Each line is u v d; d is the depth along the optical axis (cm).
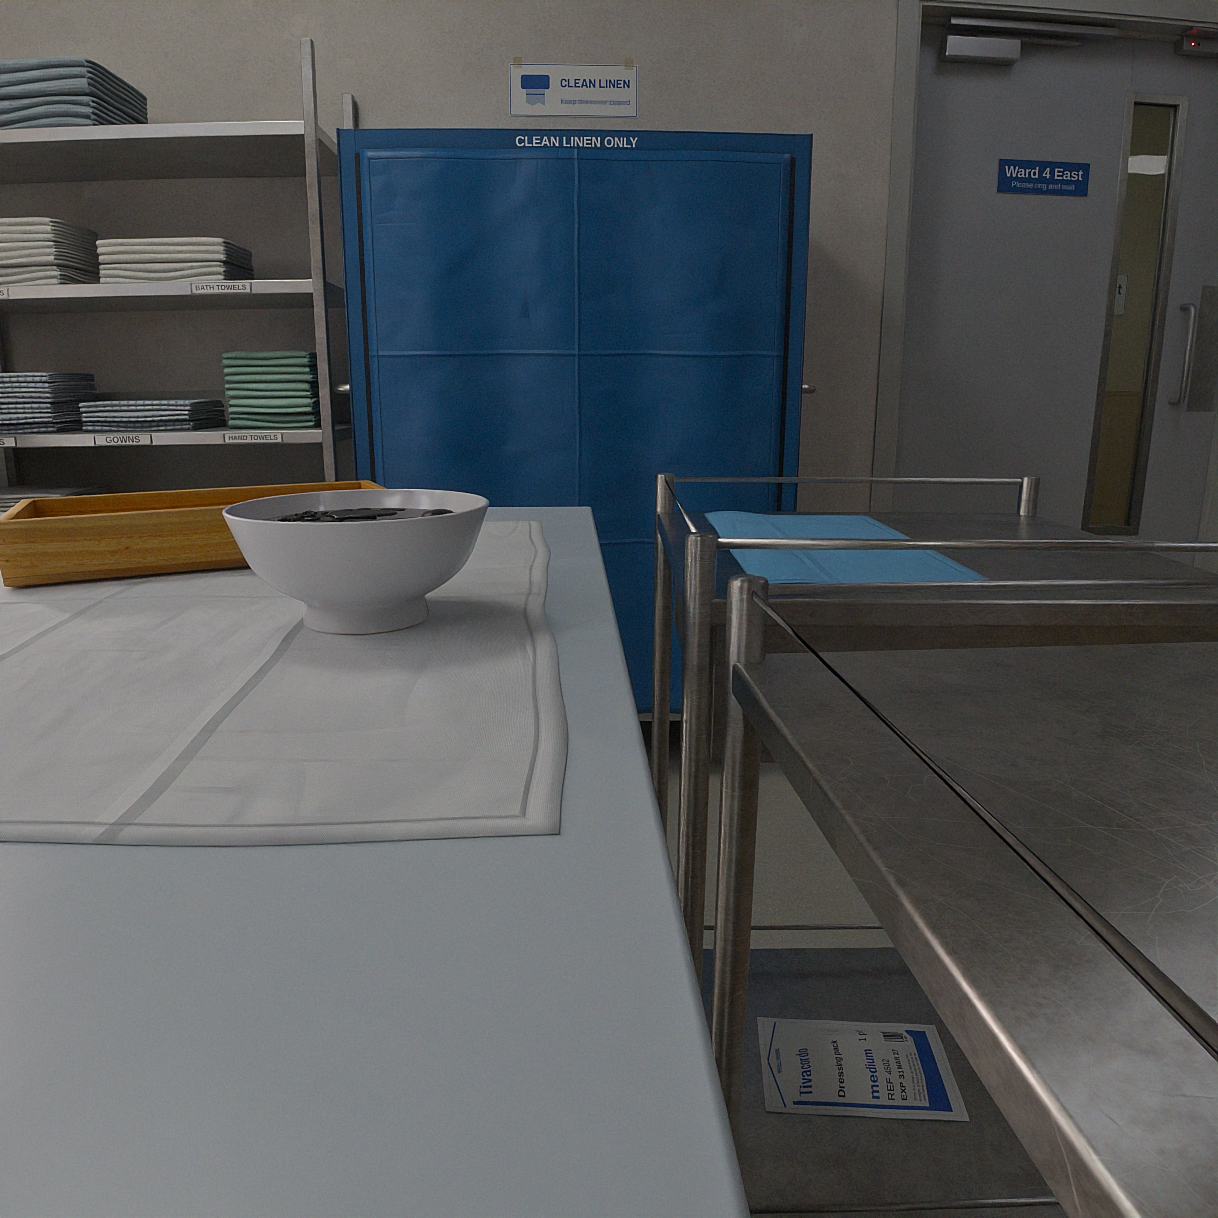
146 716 39.4
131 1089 18.2
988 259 269.1
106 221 244.6
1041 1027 20.2
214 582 66.6
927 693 42.9
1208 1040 14.3
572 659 48.2
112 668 46.1
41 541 64.1
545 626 54.5
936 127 258.9
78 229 223.1
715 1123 17.6
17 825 29.3
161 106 238.0
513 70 240.2
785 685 44.1
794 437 209.7
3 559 63.2
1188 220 268.6
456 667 46.6
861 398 267.5
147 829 29.2
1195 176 265.4
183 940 23.4
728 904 51.3
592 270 196.9
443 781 33.1
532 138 190.8
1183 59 256.6
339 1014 20.7
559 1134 17.3
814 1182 83.4
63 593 63.0
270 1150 16.8
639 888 26.2
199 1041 19.7
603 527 210.6
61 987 21.4
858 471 273.0
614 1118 17.8
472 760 35.0
